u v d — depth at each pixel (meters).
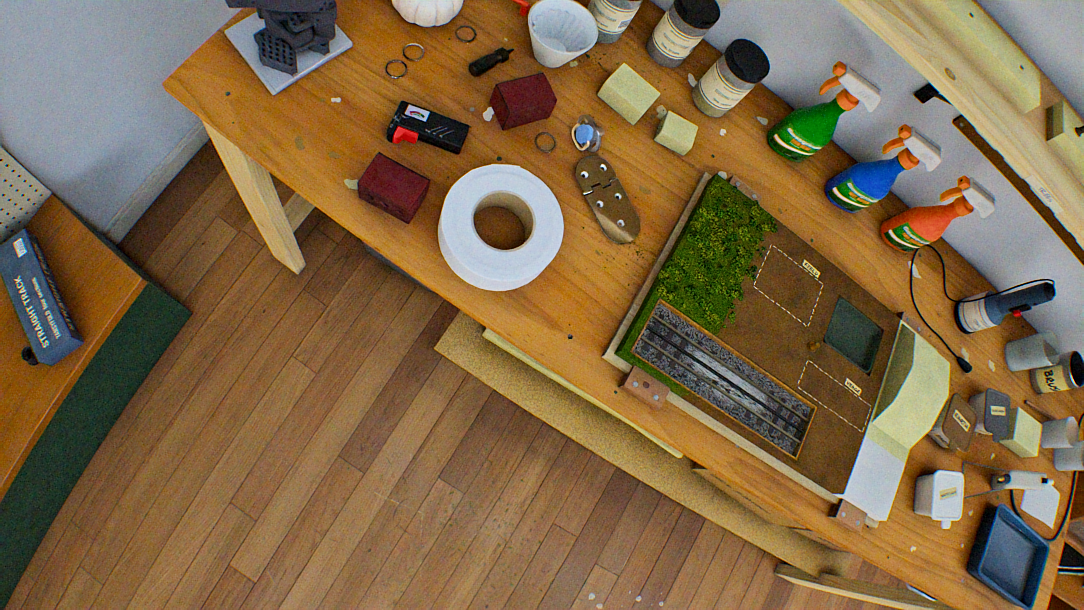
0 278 0.904
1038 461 1.015
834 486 0.798
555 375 1.406
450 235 0.716
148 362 1.276
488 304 0.760
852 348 0.903
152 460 1.250
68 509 1.124
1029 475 0.849
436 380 1.567
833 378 0.853
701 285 0.827
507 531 1.498
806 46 0.933
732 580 1.643
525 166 0.837
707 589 1.611
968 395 0.992
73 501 1.136
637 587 1.553
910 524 0.864
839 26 0.867
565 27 0.894
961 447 0.881
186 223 1.459
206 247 1.461
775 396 0.822
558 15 0.878
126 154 1.230
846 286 0.915
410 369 1.553
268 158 0.721
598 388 0.772
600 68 0.934
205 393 1.352
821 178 1.019
